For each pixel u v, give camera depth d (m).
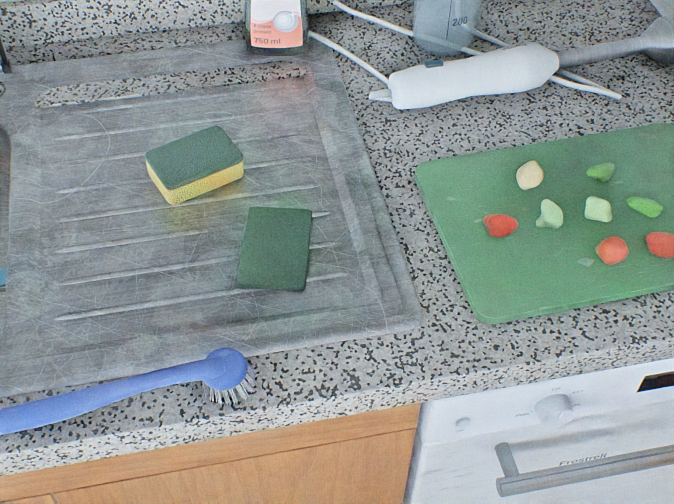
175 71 1.118
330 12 1.207
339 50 1.141
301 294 0.894
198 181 0.963
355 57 1.130
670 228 0.938
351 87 1.103
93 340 0.854
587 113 1.075
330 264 0.920
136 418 0.795
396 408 0.935
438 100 1.057
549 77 1.085
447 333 0.859
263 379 0.823
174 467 0.934
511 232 0.923
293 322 0.863
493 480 1.103
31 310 0.871
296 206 0.974
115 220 0.957
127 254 0.926
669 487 1.248
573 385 0.943
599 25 1.195
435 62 1.050
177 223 0.955
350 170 1.003
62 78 1.104
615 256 0.889
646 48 1.106
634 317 0.875
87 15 1.135
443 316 0.873
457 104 1.084
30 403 0.784
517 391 0.927
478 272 0.896
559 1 1.231
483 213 0.949
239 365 0.789
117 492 0.951
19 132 1.038
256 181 0.998
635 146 1.021
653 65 1.139
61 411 0.776
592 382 0.947
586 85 1.095
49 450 0.781
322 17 1.200
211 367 0.787
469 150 1.030
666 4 1.164
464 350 0.847
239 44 1.152
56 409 0.777
